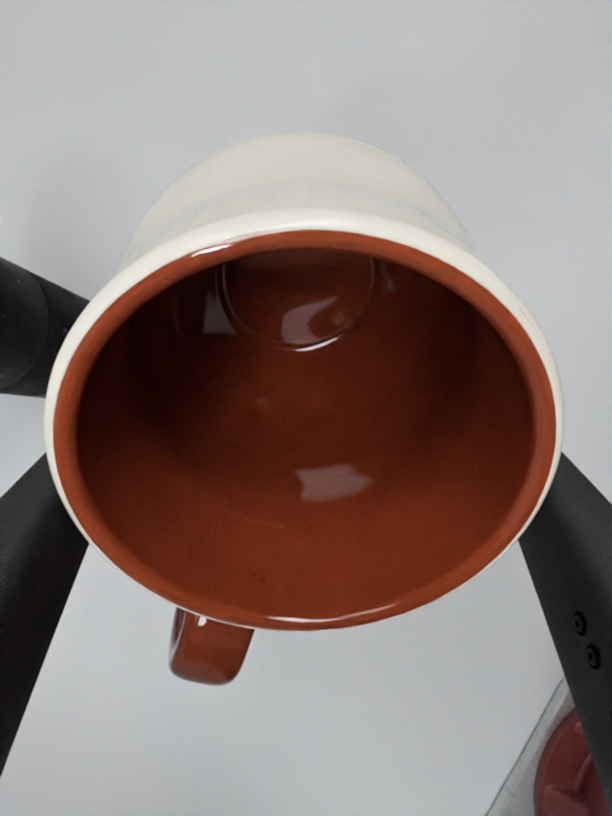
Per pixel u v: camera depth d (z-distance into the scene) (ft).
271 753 1.488
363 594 0.357
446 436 0.410
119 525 0.315
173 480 0.395
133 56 1.652
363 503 0.433
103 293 0.223
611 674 0.226
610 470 1.431
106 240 1.627
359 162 0.321
